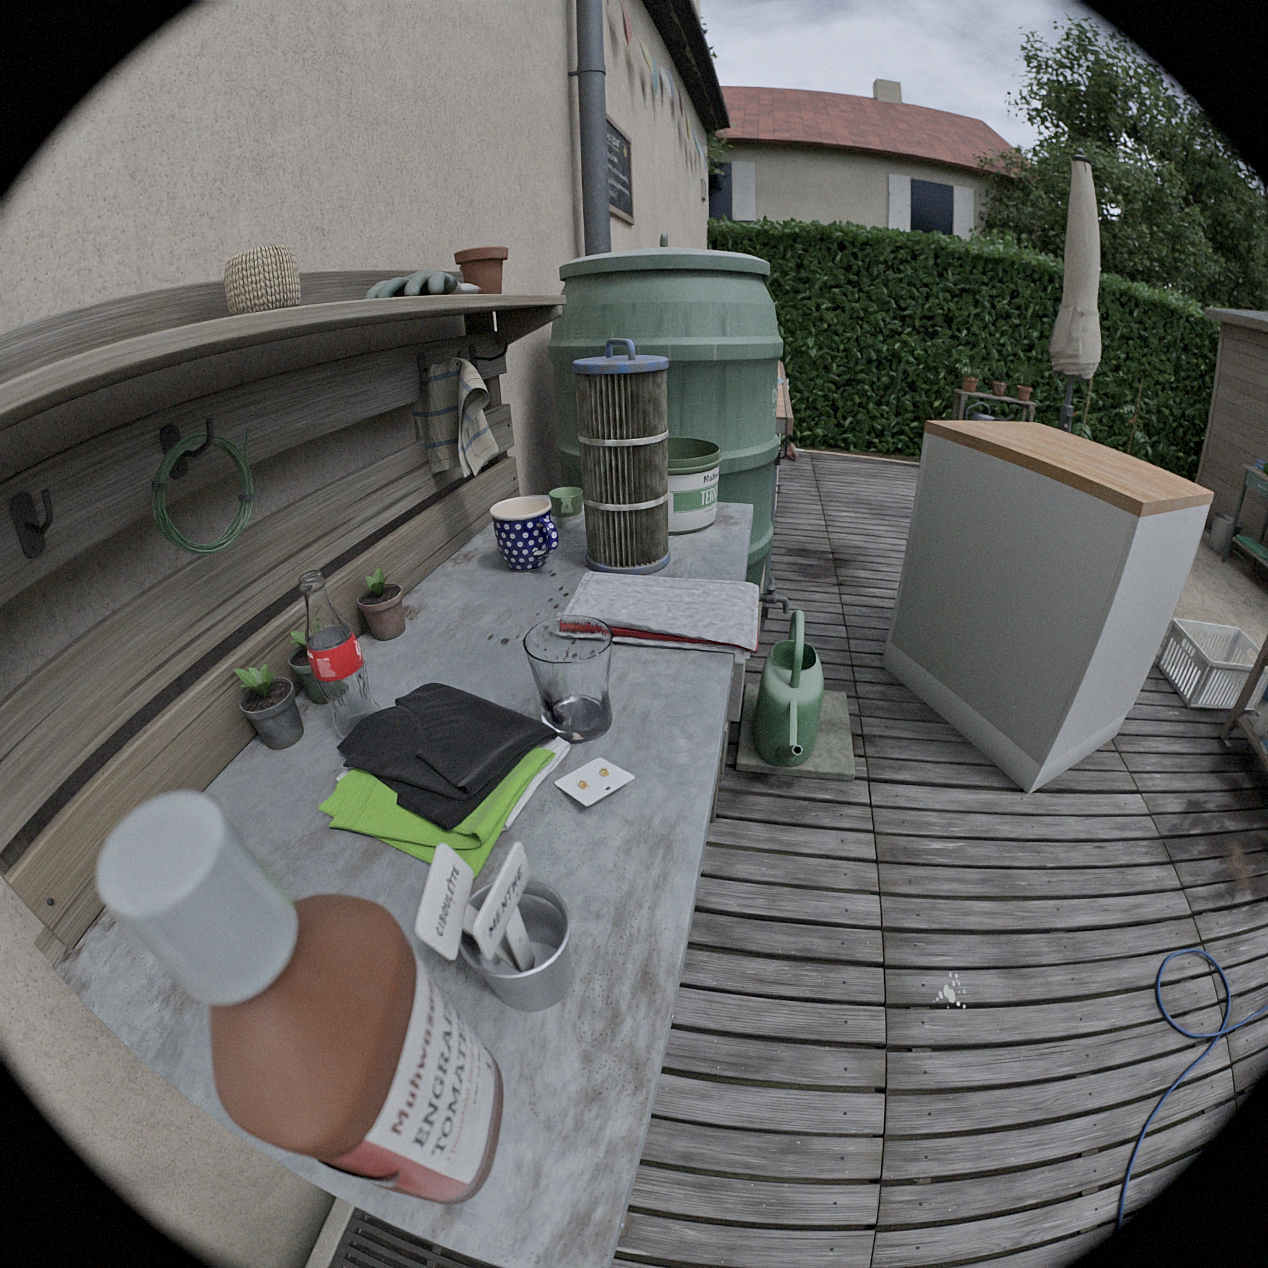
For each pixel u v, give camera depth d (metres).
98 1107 0.271
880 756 1.663
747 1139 0.787
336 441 0.715
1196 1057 0.628
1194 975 0.820
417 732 0.504
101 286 0.317
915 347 4.421
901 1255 0.519
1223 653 1.810
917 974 1.048
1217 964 0.799
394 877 0.392
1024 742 1.457
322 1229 0.521
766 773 1.631
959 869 1.274
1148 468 1.297
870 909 1.212
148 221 0.338
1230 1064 0.565
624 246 1.965
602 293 1.031
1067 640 1.267
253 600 0.516
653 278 0.994
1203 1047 0.639
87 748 0.326
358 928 0.162
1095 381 4.083
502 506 0.848
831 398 4.855
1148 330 3.602
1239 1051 0.565
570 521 1.029
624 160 1.786
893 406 4.770
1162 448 4.087
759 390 1.148
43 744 0.282
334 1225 0.535
